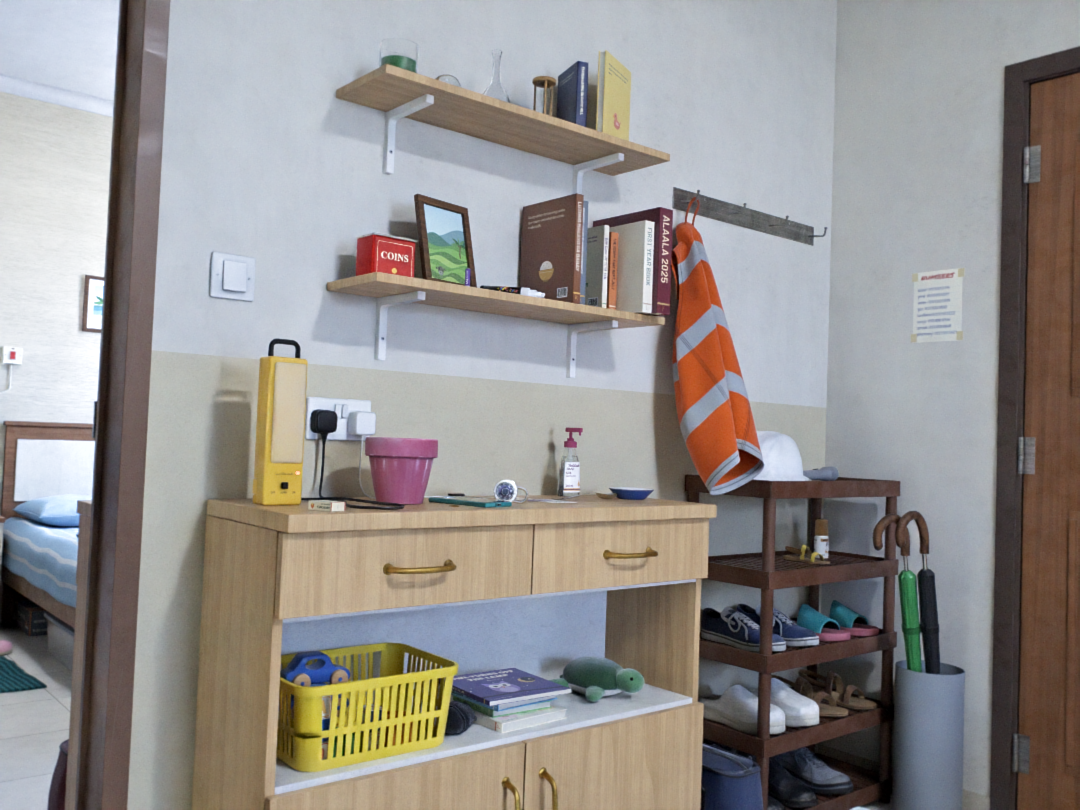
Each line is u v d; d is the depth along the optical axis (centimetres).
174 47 178.3
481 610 220.2
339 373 199.6
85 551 208.6
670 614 228.7
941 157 285.8
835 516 306.6
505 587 184.9
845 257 308.8
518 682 205.2
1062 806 251.0
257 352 188.3
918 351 288.1
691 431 246.4
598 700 213.1
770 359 292.6
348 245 201.1
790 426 298.9
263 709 157.6
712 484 242.2
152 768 175.1
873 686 293.4
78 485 502.3
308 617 160.9
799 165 302.6
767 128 292.2
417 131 212.1
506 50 228.1
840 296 309.5
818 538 289.1
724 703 257.9
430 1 214.5
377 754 171.8
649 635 233.4
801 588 302.2
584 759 197.8
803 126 304.0
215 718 172.4
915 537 285.6
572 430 228.9
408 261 195.2
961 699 262.5
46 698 351.9
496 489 197.2
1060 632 253.6
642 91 257.6
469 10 221.3
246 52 187.2
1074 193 256.8
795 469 258.1
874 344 299.3
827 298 312.0
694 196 270.1
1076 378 253.6
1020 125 267.6
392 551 169.0
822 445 309.8
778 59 295.9
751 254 287.0
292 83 193.3
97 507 178.2
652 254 226.8
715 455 241.2
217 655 173.2
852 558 291.3
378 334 204.1
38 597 415.9
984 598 269.1
